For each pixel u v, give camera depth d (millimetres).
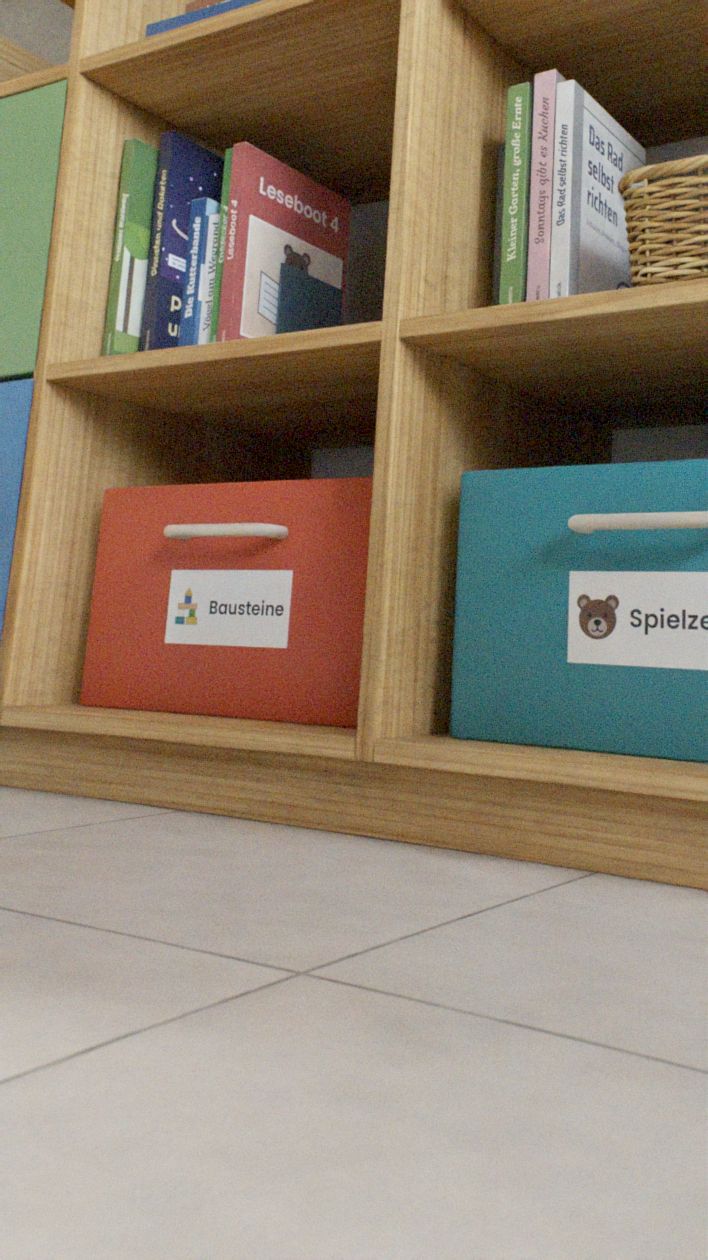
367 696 905
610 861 810
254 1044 451
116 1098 398
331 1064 433
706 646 831
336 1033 466
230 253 1228
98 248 1254
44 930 609
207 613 1096
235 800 991
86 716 1060
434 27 1039
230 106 1306
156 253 1253
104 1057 434
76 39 1260
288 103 1291
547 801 843
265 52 1182
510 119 1049
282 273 1267
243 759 995
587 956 595
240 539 1093
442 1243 312
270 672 1045
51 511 1181
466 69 1083
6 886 708
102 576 1176
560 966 574
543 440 1170
